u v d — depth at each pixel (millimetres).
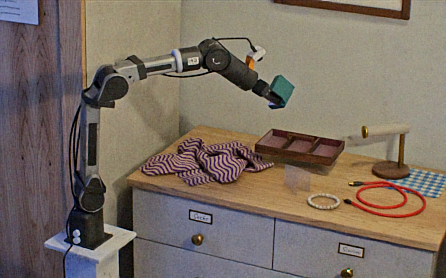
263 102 2943
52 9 2440
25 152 2642
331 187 2610
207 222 2586
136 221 2691
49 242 2258
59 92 2520
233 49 2925
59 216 2668
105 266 2283
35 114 2581
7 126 2639
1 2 2492
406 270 2380
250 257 2568
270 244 2526
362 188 2591
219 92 2997
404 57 2700
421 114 2736
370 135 2639
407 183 2642
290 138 2765
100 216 2249
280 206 2489
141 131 2833
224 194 2551
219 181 2618
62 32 2441
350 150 2872
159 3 2792
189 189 2575
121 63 2158
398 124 2660
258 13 2848
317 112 2877
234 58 2231
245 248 2565
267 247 2534
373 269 2420
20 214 2731
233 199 2522
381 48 2721
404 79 2723
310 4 2747
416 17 2644
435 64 2667
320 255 2473
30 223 2726
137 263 2742
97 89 2152
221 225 2572
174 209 2621
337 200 2508
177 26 2934
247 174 2681
